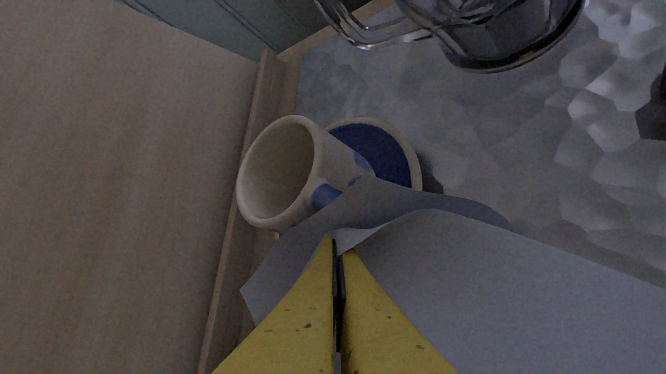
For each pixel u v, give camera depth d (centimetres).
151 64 26.5
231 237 23.7
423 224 10.6
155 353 21.4
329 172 14.3
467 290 9.8
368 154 19.9
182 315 22.8
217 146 27.5
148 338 21.5
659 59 13.2
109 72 24.7
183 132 26.3
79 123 22.7
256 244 25.2
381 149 19.3
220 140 27.8
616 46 14.3
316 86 27.2
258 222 14.9
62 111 22.4
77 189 21.7
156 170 24.5
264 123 28.2
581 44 15.2
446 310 9.9
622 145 13.0
